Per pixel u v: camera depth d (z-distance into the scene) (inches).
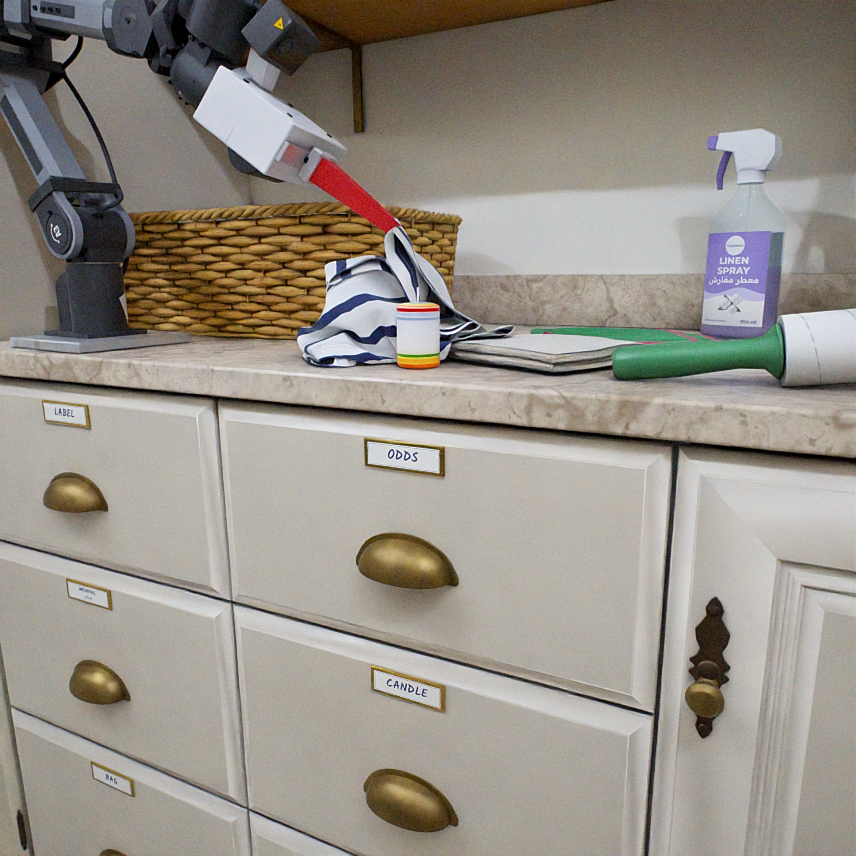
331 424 24.96
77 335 32.97
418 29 43.26
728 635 19.84
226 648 30.05
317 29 42.40
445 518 23.45
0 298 36.91
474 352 26.24
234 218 35.25
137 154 43.60
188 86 27.27
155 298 39.41
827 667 18.90
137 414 29.28
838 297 36.46
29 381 32.70
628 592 21.04
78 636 34.52
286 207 33.50
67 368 30.42
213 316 38.09
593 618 21.74
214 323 37.93
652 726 21.98
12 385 33.12
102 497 31.33
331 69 47.79
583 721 22.68
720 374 23.49
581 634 22.04
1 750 40.43
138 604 31.86
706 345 21.25
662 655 21.79
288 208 33.54
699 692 19.49
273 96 28.08
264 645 28.66
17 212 37.27
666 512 20.34
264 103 24.99
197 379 27.04
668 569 21.14
